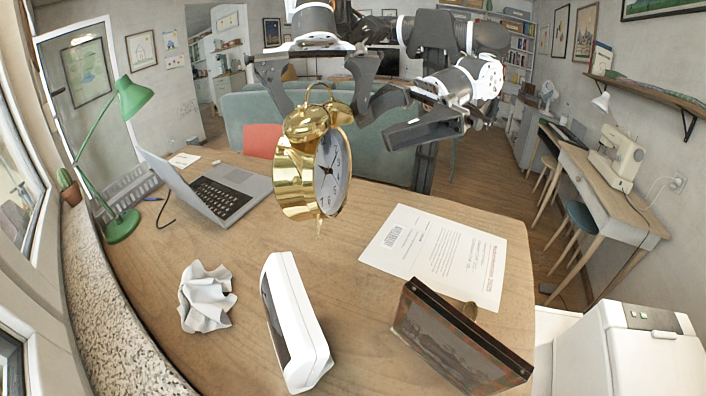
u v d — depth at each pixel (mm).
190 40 5247
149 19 1523
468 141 2843
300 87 1828
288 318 205
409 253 469
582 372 191
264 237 517
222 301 369
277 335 215
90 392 97
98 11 904
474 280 399
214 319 310
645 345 116
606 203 562
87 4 749
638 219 449
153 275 402
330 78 4305
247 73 3811
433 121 220
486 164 2327
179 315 336
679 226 287
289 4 223
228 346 304
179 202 635
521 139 2171
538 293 1033
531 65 2574
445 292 386
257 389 251
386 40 540
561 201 1644
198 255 465
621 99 716
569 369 229
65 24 650
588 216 891
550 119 1716
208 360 276
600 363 161
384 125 1542
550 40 1780
